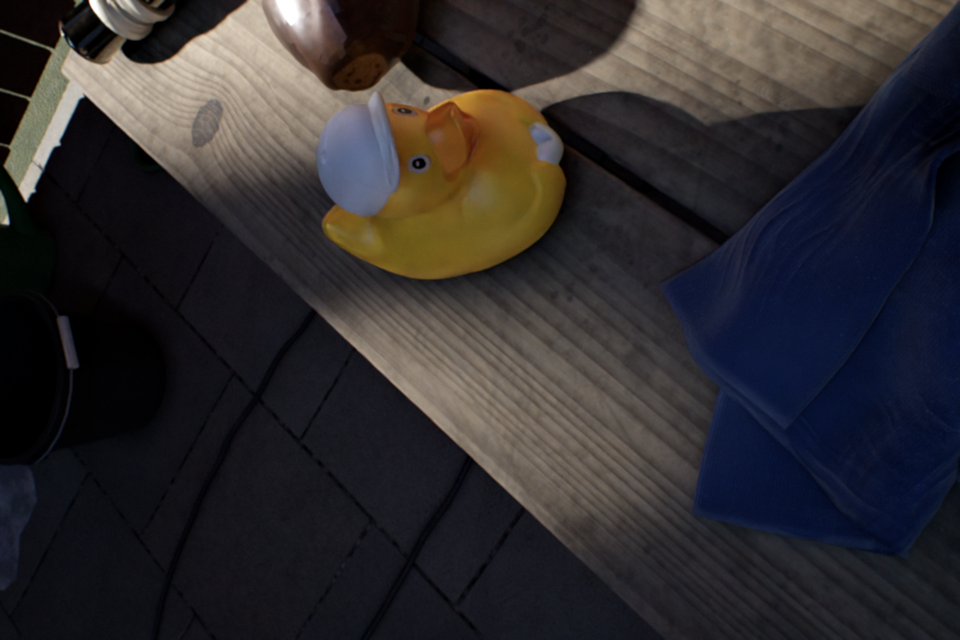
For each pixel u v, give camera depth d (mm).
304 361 1516
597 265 310
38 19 1786
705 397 287
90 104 1866
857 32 272
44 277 1861
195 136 418
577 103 319
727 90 291
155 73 436
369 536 1420
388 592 1393
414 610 1366
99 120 1847
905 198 232
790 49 282
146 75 439
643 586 293
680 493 289
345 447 1458
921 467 237
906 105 240
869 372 252
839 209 251
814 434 263
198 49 421
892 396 246
